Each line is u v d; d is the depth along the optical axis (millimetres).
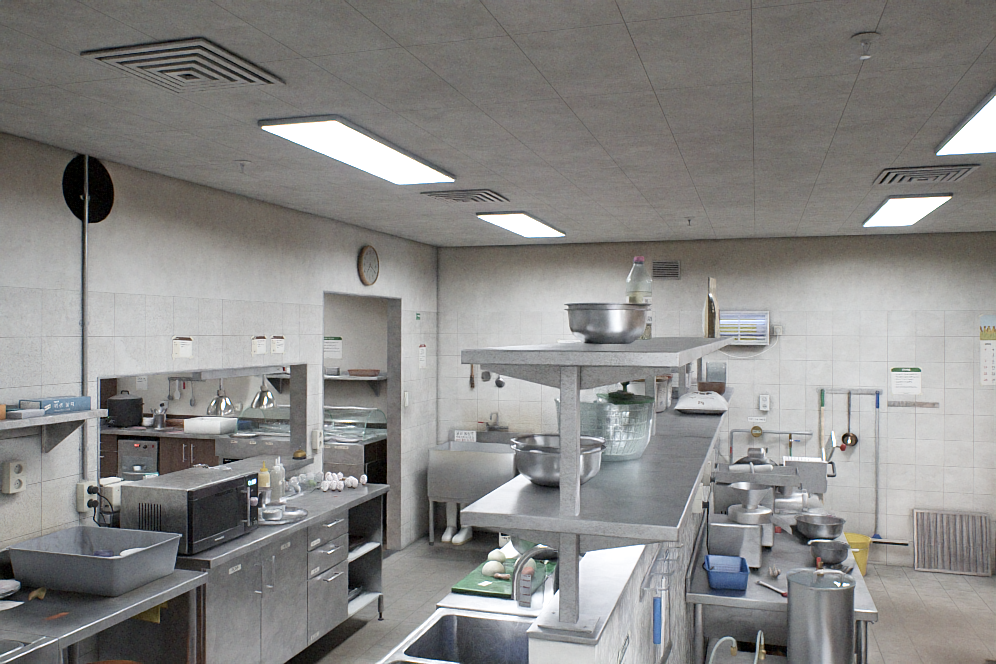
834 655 2726
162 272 4073
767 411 6707
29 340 3330
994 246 6212
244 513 3895
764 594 3224
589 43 2183
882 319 6447
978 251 6245
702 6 1931
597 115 2915
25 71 2440
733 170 3904
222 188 4460
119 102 2771
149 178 3983
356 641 4823
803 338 6623
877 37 2106
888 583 5973
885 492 6443
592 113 2888
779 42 2170
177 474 3916
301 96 2691
